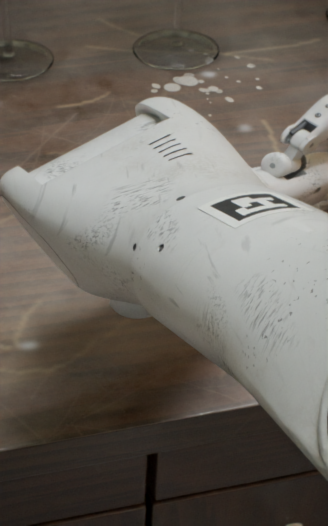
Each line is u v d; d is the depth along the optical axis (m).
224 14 1.070
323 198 0.810
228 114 0.955
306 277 0.384
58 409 0.721
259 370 0.388
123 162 0.534
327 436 0.339
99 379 0.740
